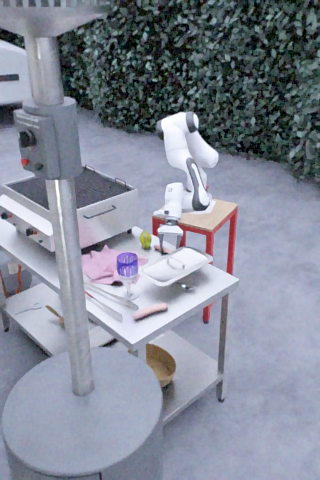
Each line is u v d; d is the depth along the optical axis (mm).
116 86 5988
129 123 6662
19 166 5366
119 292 1981
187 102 5920
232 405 2385
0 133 6454
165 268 2029
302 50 4398
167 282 1926
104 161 5522
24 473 1253
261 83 4909
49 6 798
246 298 3170
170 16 5565
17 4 833
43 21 817
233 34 4871
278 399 2428
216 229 2683
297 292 3231
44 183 2435
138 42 5701
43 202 2233
